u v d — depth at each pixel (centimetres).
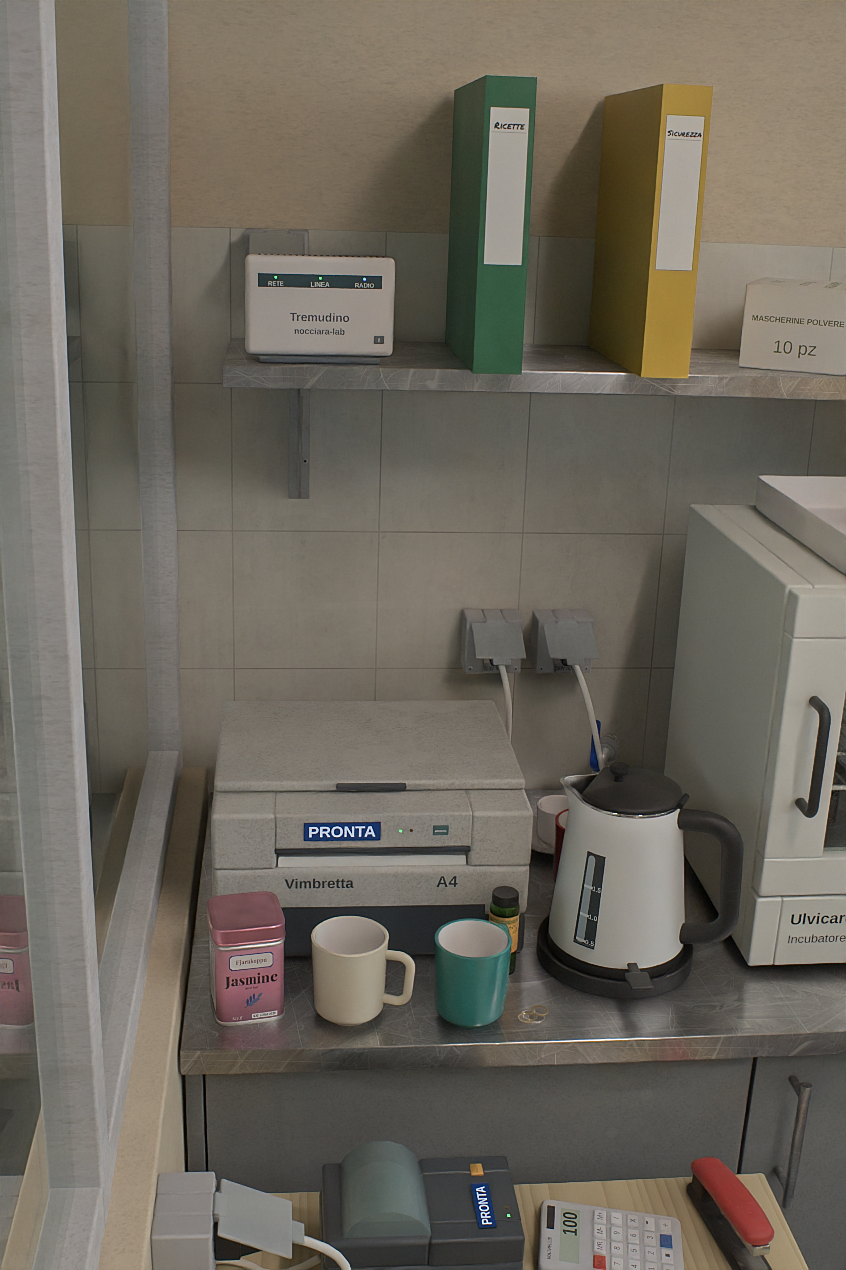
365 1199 126.3
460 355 163.5
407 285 177.9
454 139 169.3
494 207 146.9
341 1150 150.2
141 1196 113.7
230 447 182.6
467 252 157.1
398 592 191.2
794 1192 157.9
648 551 192.5
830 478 176.8
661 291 151.4
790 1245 138.5
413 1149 151.0
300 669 193.6
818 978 155.9
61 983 102.0
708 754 171.0
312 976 145.5
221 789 154.9
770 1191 146.3
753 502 191.5
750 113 174.5
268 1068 141.2
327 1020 145.6
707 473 189.6
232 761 160.2
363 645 193.3
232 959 141.6
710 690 170.3
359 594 190.8
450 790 157.8
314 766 159.6
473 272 152.1
